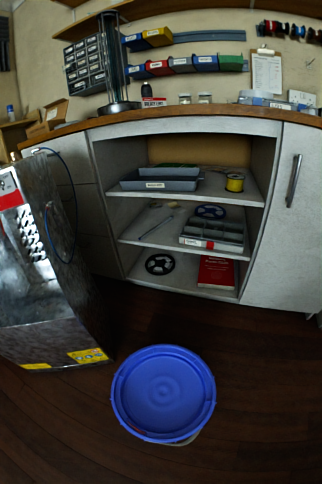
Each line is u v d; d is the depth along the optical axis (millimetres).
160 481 293
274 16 332
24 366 583
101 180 671
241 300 786
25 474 224
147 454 389
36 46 673
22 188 309
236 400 531
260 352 677
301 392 480
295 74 511
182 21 499
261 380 575
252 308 874
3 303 413
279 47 448
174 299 982
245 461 316
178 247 761
